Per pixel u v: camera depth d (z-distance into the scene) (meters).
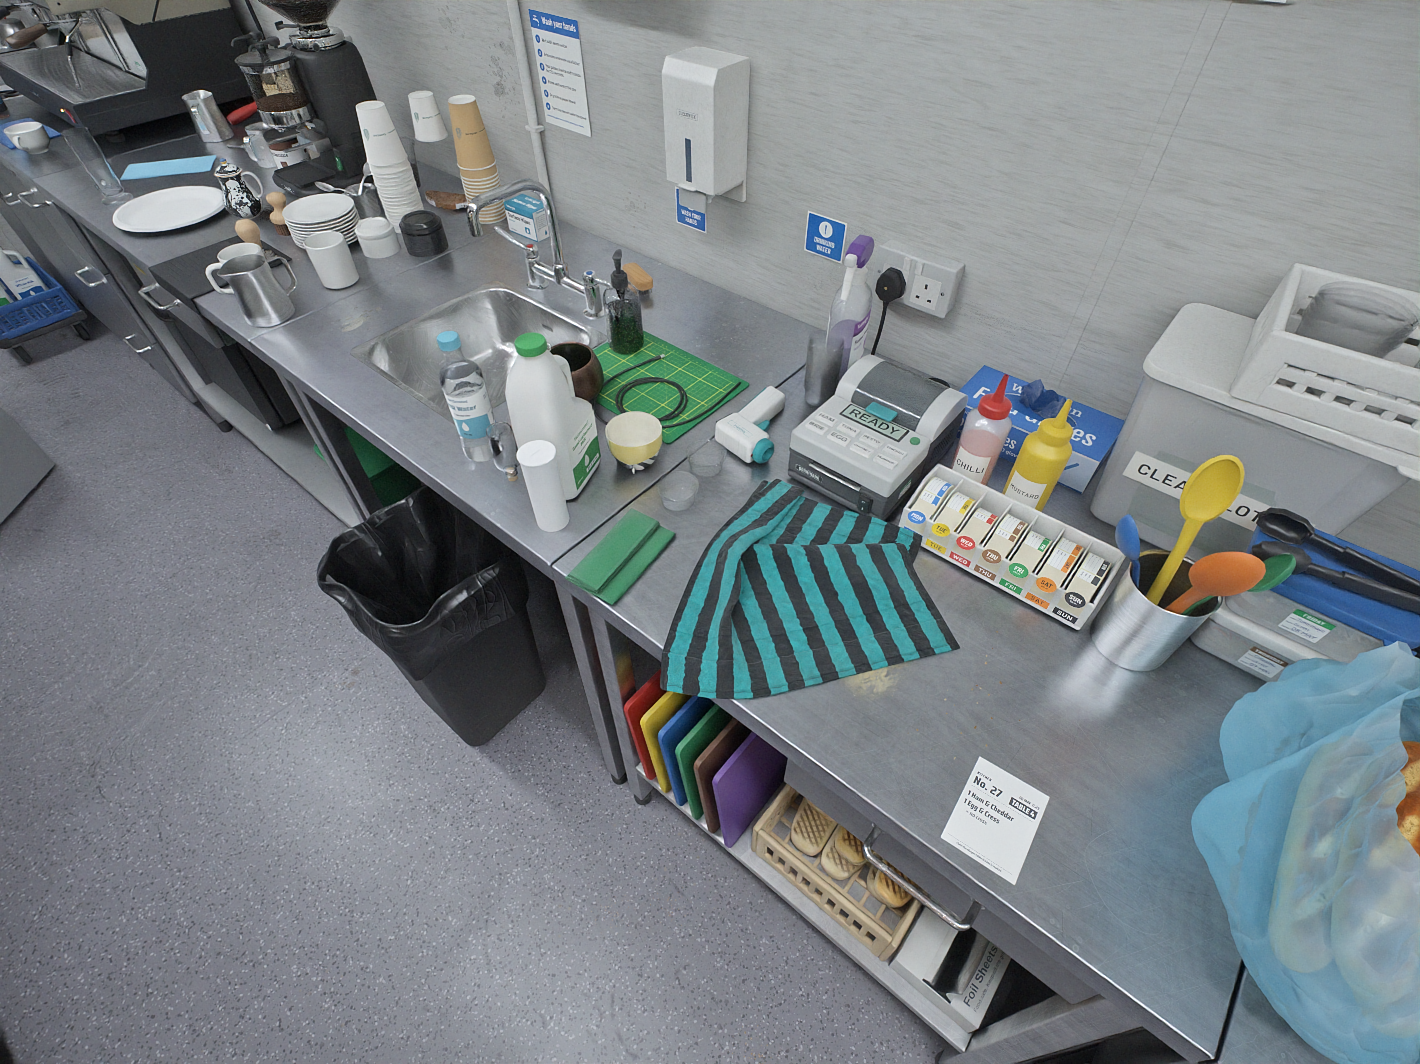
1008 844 0.728
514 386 0.925
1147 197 0.924
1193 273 0.940
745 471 1.113
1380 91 0.736
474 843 1.594
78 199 1.819
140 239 1.664
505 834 1.607
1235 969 0.653
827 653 0.881
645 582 0.963
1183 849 0.725
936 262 1.137
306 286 1.512
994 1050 1.042
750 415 1.150
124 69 2.140
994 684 0.855
